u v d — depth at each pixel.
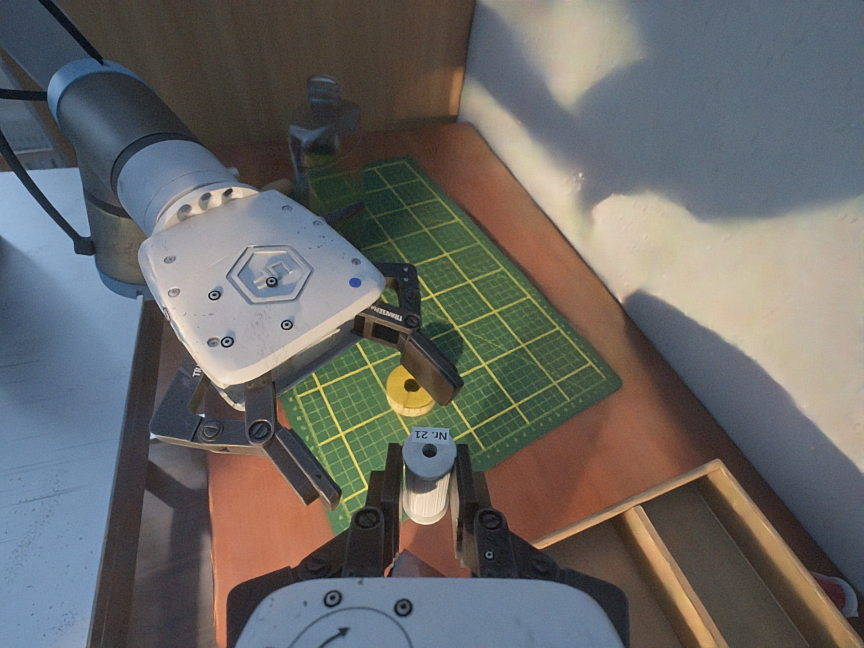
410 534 0.305
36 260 0.429
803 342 0.311
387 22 0.601
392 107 0.701
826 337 0.297
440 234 0.515
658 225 0.408
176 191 0.220
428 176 0.593
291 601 0.109
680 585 0.220
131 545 0.317
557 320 0.446
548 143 0.537
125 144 0.231
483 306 0.448
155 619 0.911
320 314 0.202
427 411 0.362
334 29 0.584
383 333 0.247
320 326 0.200
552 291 0.477
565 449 0.358
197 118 0.608
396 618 0.104
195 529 1.026
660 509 0.275
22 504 0.291
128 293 0.330
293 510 0.307
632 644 0.228
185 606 0.930
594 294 0.481
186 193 0.222
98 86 0.246
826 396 0.305
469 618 0.105
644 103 0.393
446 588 0.114
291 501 0.310
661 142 0.385
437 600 0.110
